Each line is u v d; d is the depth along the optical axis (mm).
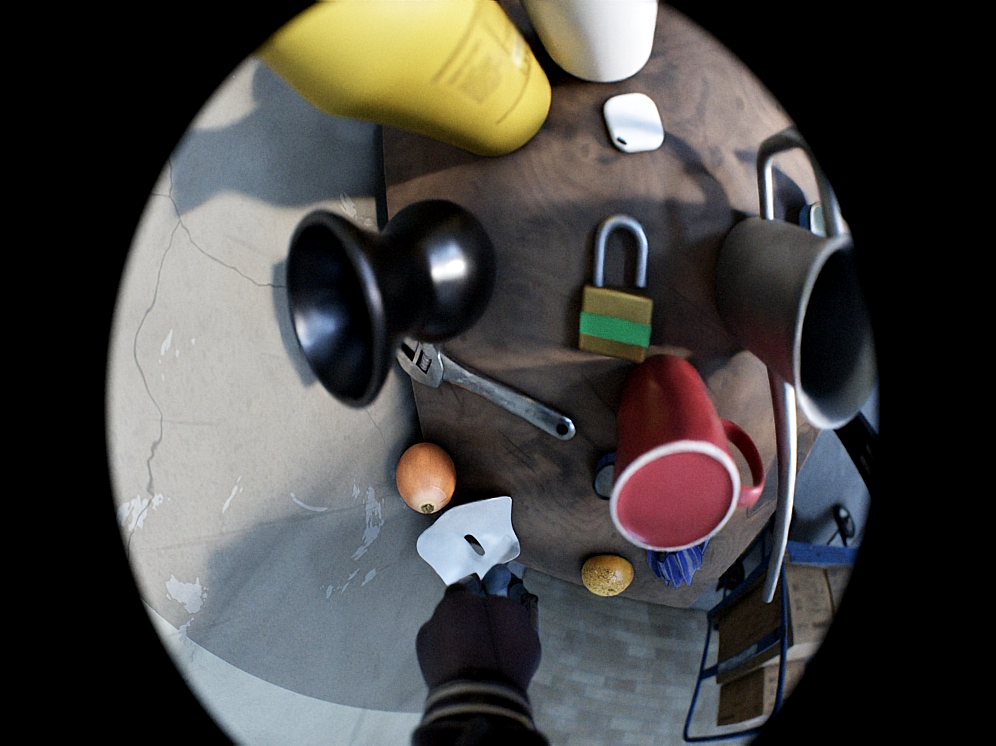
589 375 208
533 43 91
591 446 239
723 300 119
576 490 273
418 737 57
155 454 70
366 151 189
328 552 247
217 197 80
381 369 101
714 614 787
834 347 53
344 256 121
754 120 51
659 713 854
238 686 97
